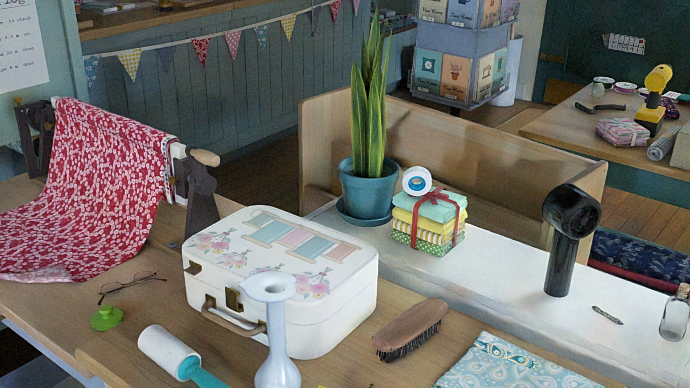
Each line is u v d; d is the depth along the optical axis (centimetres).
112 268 146.0
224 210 170.2
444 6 263.7
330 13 416.8
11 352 240.5
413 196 133.7
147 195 152.2
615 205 350.2
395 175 140.9
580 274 129.6
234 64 365.6
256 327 109.4
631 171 214.1
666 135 213.0
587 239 185.9
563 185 117.0
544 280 127.6
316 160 227.8
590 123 235.7
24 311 132.1
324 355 110.4
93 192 163.6
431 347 112.8
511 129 441.5
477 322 119.0
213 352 110.5
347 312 112.2
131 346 111.5
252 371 106.7
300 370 107.2
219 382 99.5
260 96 389.2
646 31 429.4
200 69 347.8
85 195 164.8
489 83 276.5
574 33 458.0
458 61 267.6
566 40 462.4
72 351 122.0
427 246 133.8
